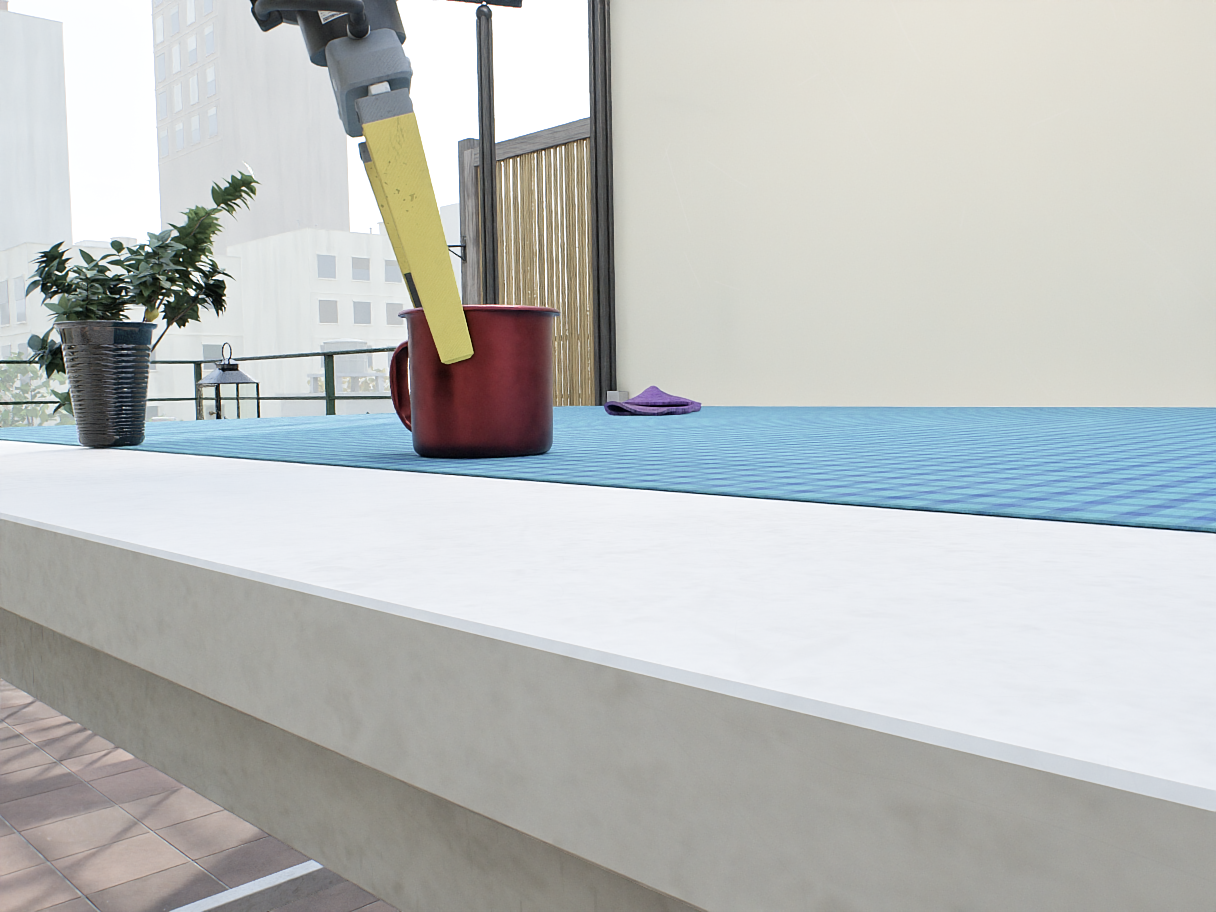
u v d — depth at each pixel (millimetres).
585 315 2769
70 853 2108
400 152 524
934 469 449
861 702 131
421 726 190
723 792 142
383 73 517
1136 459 483
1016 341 1433
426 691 189
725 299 1774
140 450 733
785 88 1666
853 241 1598
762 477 426
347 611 205
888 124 1546
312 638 215
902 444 625
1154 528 274
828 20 1605
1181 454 508
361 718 204
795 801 134
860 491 366
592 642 164
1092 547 246
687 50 1798
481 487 419
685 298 1834
